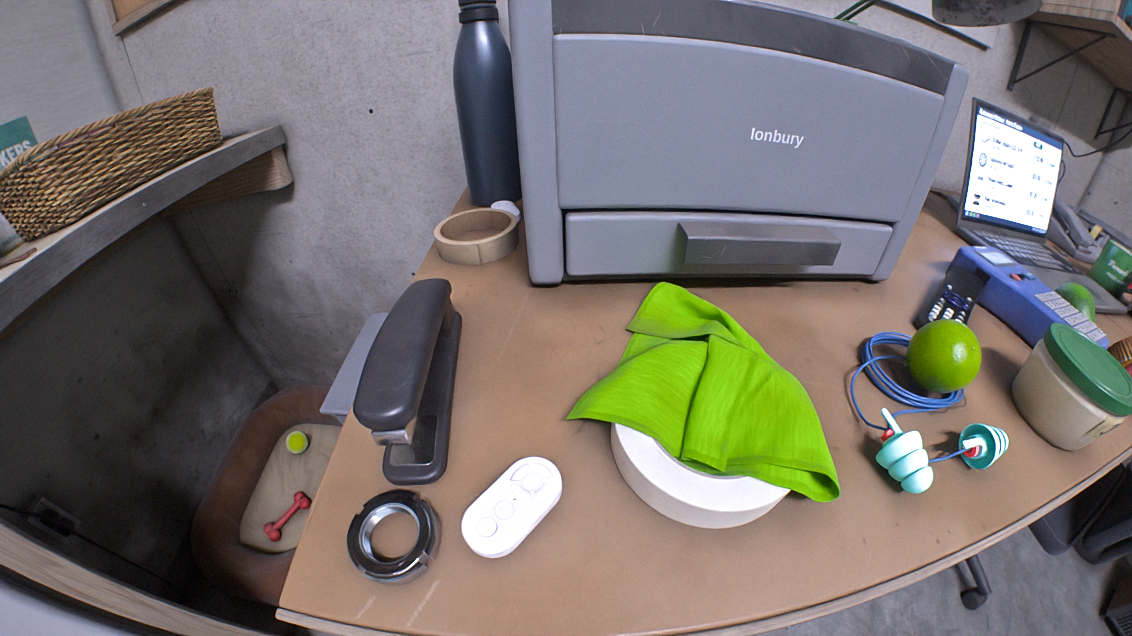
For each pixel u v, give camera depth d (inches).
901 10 17.06
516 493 6.73
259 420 35.34
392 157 25.96
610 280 12.98
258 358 40.55
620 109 8.65
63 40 11.52
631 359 8.88
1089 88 15.47
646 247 11.29
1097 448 5.31
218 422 33.28
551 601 5.47
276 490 32.10
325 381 43.35
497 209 15.97
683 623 5.03
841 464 7.01
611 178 9.91
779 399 7.22
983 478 5.91
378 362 6.88
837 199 10.07
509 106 15.79
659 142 9.22
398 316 8.21
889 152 8.85
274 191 26.72
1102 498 10.77
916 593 22.67
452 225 15.65
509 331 11.02
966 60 18.20
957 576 22.49
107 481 18.46
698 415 7.44
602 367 9.80
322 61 20.54
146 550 20.56
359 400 6.21
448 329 10.27
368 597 5.34
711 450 6.81
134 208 11.88
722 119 8.72
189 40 17.18
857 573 5.14
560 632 5.05
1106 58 10.73
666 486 6.17
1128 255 10.14
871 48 6.99
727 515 5.82
